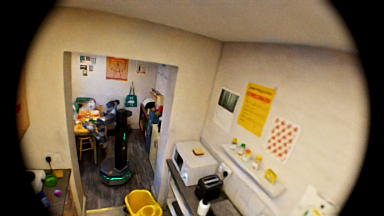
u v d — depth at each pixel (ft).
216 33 4.297
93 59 10.812
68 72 4.269
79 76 10.798
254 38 3.810
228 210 4.178
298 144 3.186
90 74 11.097
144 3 2.623
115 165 7.982
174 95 5.467
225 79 5.384
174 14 3.093
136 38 4.276
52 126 4.085
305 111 3.075
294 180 3.209
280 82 3.595
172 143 6.222
